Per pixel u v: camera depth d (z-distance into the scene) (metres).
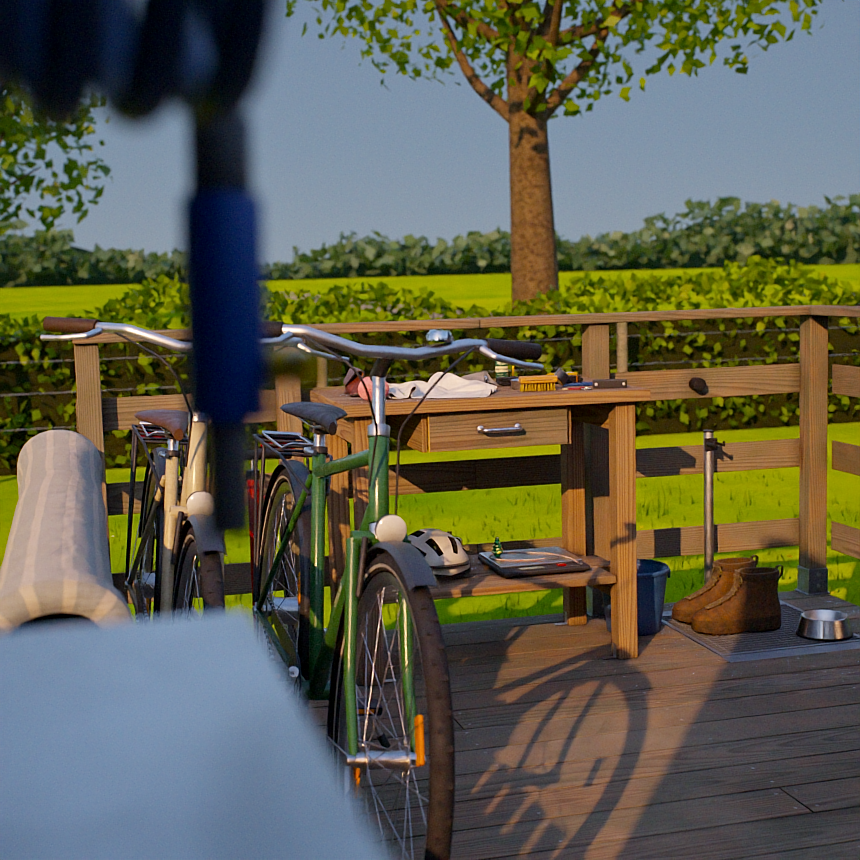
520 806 2.982
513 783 3.115
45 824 0.383
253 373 0.518
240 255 0.511
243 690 0.501
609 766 3.203
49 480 2.819
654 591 4.290
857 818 2.866
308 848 0.362
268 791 0.403
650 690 3.763
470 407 3.826
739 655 4.073
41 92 0.385
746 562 4.452
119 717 0.475
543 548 4.307
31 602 1.809
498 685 3.846
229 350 0.512
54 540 2.163
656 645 4.203
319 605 2.935
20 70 0.439
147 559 3.933
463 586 3.955
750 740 3.350
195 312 0.513
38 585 1.810
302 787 0.405
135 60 0.376
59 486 2.713
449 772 1.979
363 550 2.395
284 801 0.395
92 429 4.093
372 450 2.460
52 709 0.485
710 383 4.671
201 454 2.763
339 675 2.600
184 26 0.365
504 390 4.046
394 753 2.302
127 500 4.210
